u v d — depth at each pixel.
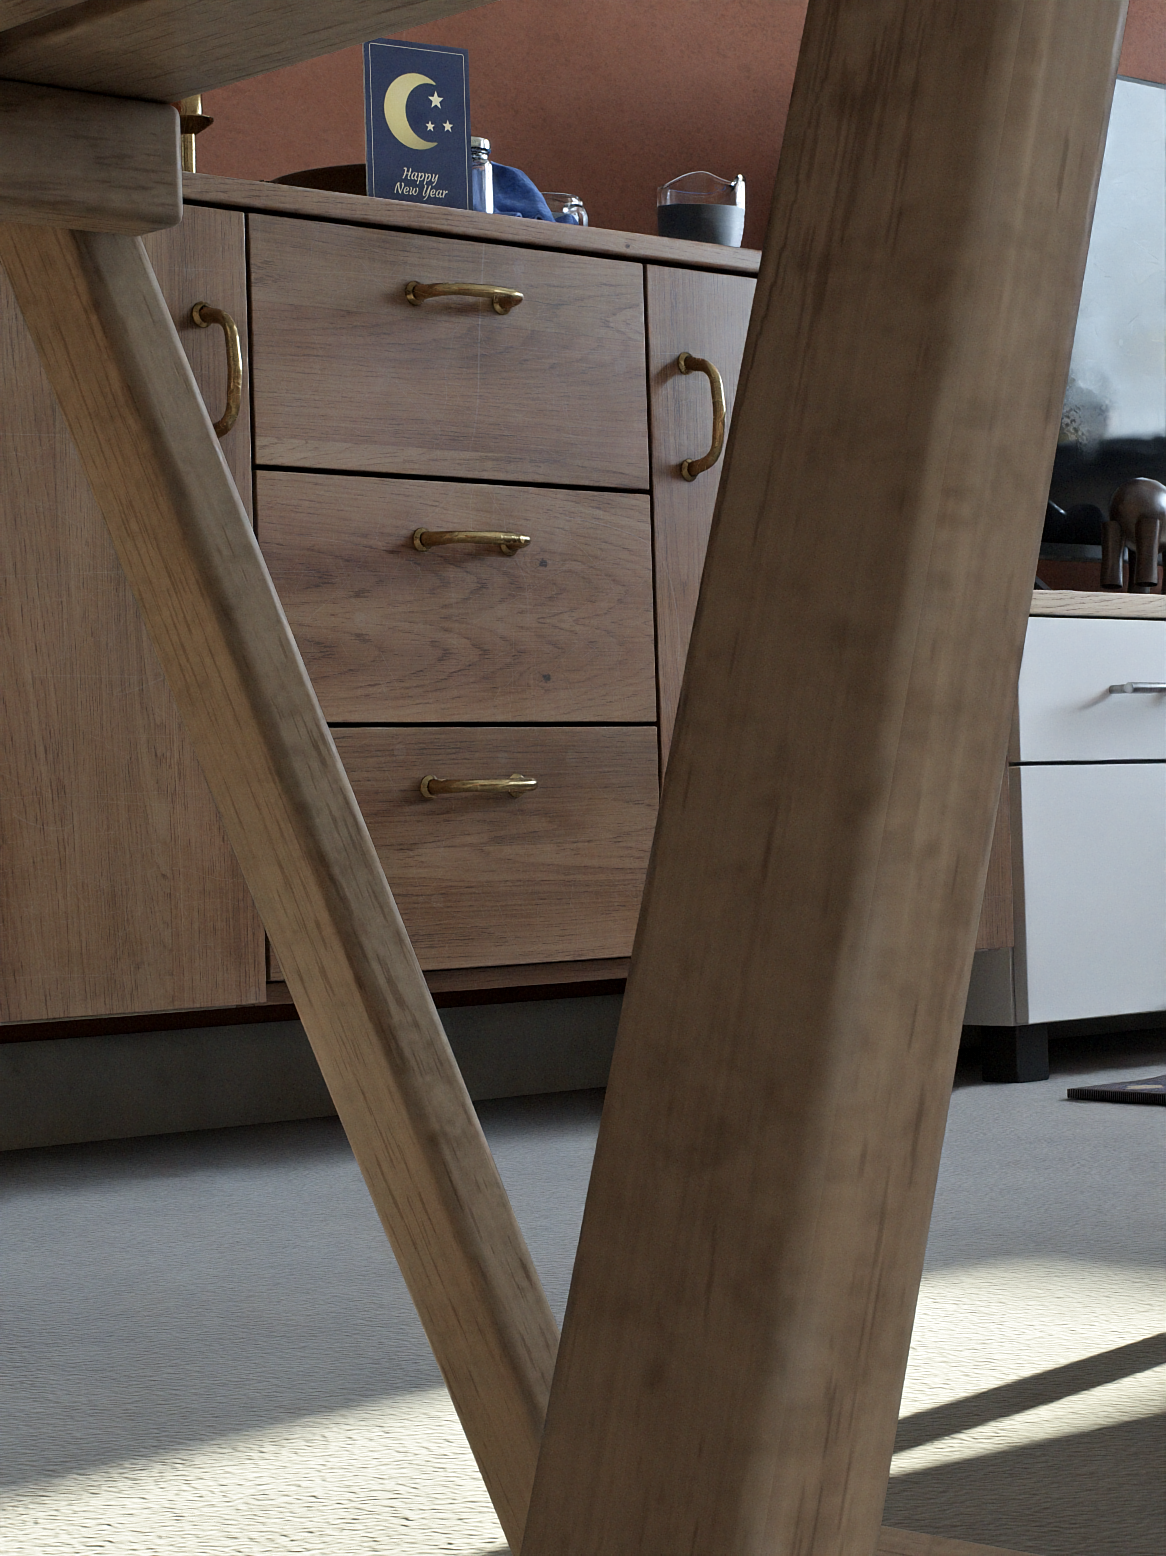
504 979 2.791
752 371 0.343
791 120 0.350
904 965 0.311
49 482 2.472
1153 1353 1.666
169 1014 3.073
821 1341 0.302
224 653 0.717
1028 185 0.328
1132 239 3.737
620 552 2.873
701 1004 0.321
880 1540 0.710
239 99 3.166
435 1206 0.754
